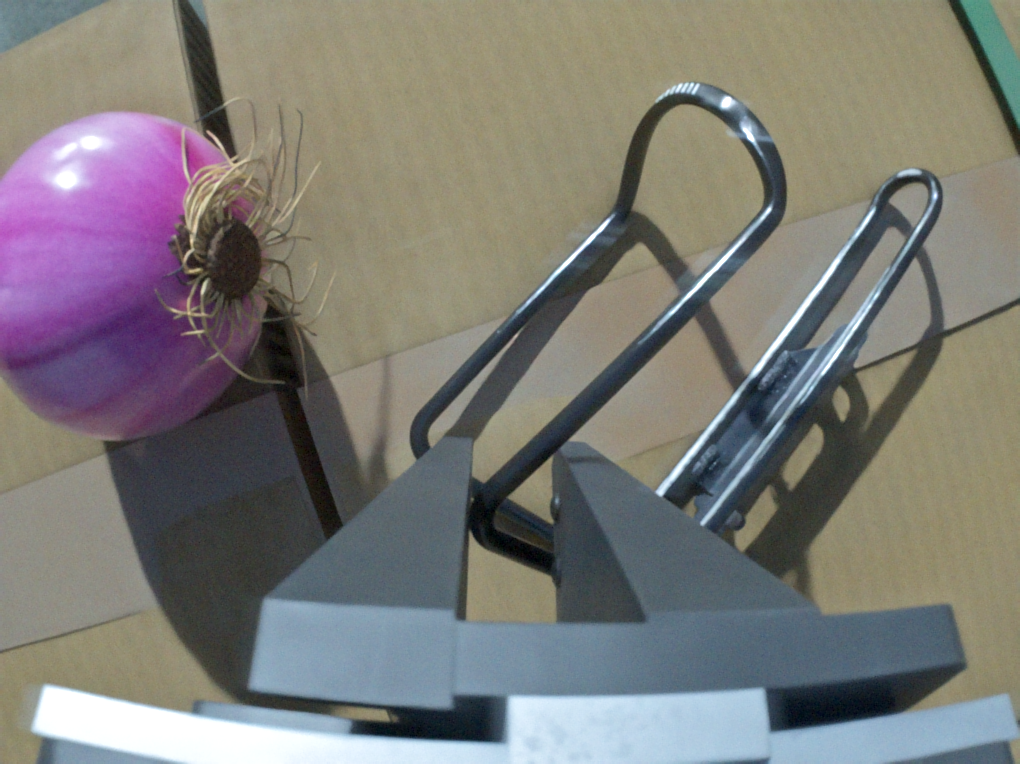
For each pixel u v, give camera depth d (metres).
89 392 0.134
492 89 0.209
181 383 0.147
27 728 0.187
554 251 0.207
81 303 0.125
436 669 0.063
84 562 0.192
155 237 0.133
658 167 0.210
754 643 0.062
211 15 0.204
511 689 0.058
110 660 0.191
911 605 0.208
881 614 0.064
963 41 0.221
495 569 0.200
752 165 0.212
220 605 0.194
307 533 0.197
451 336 0.203
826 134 0.215
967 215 0.216
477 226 0.206
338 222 0.204
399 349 0.203
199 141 0.152
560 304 0.205
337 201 0.204
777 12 0.216
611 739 0.056
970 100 0.220
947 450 0.212
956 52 0.221
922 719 0.061
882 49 0.218
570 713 0.057
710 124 0.212
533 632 0.062
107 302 0.128
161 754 0.055
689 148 0.211
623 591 0.080
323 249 0.203
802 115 0.215
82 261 0.124
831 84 0.216
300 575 0.074
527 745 0.055
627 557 0.085
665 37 0.213
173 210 0.136
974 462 0.213
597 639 0.062
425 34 0.208
